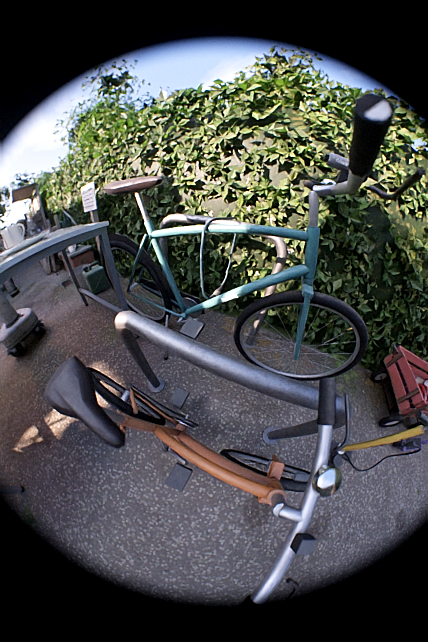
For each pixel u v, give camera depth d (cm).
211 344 99.5
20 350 50.1
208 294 123.5
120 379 69.7
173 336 28.2
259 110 30.3
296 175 49.5
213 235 92.0
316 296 39.5
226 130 40.4
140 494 31.0
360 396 76.5
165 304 76.6
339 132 23.8
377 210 40.1
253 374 24.6
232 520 28.1
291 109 24.9
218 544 18.6
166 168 66.3
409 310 57.1
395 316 65.4
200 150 54.0
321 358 101.5
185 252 110.0
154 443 50.5
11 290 85.2
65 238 28.7
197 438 56.2
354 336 95.1
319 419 16.1
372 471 35.2
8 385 33.0
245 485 17.0
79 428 42.8
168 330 29.3
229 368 25.2
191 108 30.4
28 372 47.9
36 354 59.4
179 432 42.9
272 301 47.9
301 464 47.8
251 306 54.2
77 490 20.6
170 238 98.1
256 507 32.9
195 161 59.9
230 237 86.4
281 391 23.2
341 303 37.2
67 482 20.8
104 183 81.0
